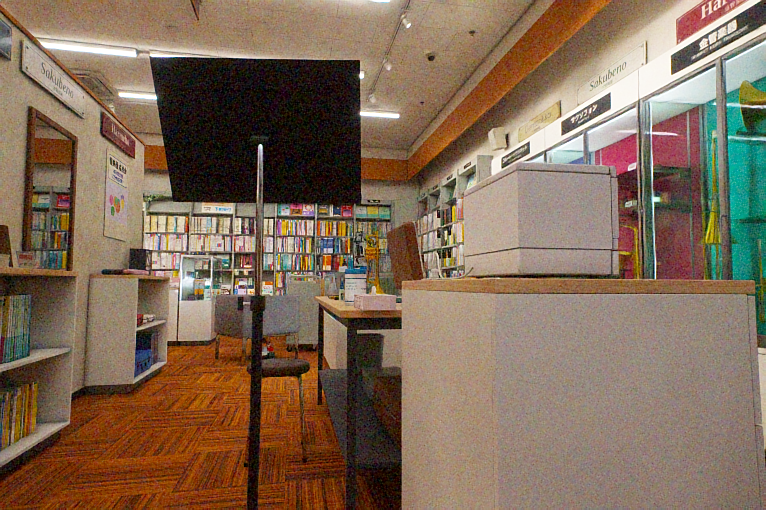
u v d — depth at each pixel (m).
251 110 1.145
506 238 0.992
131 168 4.672
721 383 0.941
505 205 0.999
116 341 3.757
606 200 0.982
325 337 5.095
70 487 2.037
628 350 0.909
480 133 7.072
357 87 1.129
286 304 5.337
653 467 0.902
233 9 5.010
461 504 1.019
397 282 2.061
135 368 3.902
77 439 2.655
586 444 0.880
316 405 3.353
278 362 2.433
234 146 1.175
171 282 6.777
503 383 0.858
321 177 1.205
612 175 0.989
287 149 1.179
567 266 0.957
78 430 2.817
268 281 9.661
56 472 2.200
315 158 1.188
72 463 2.305
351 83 1.126
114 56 6.079
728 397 0.942
